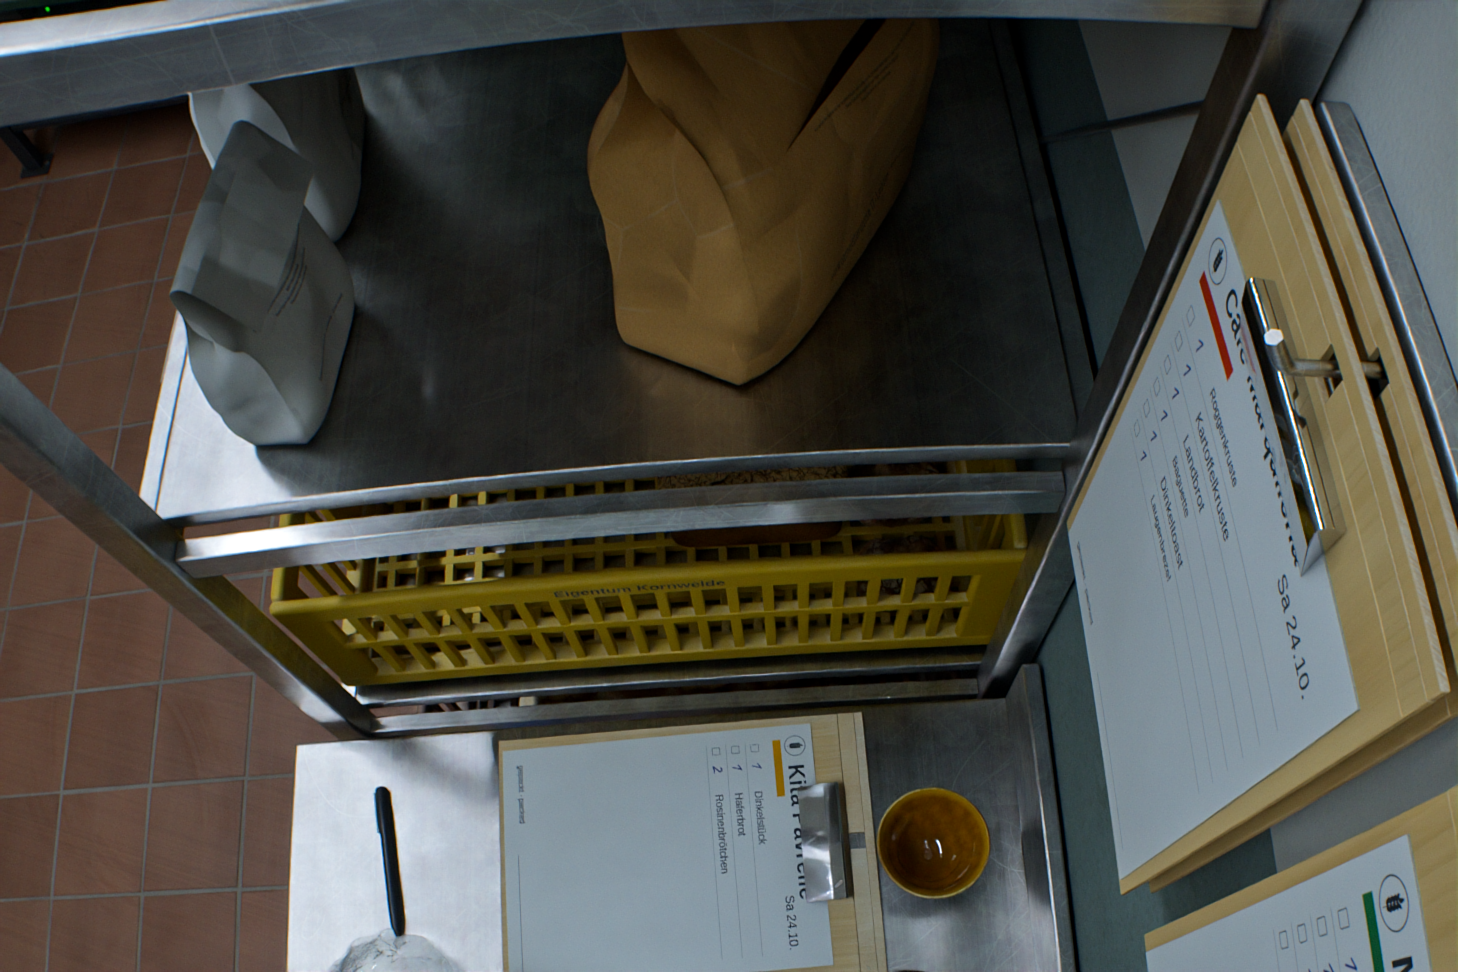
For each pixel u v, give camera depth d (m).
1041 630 0.841
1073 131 0.623
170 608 1.944
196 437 0.643
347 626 0.961
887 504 0.653
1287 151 0.344
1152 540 0.489
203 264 0.496
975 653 0.988
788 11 0.318
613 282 0.617
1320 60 0.329
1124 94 0.550
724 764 0.936
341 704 0.921
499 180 0.695
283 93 0.572
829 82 0.477
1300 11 0.310
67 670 1.911
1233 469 0.392
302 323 0.584
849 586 0.987
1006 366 0.651
